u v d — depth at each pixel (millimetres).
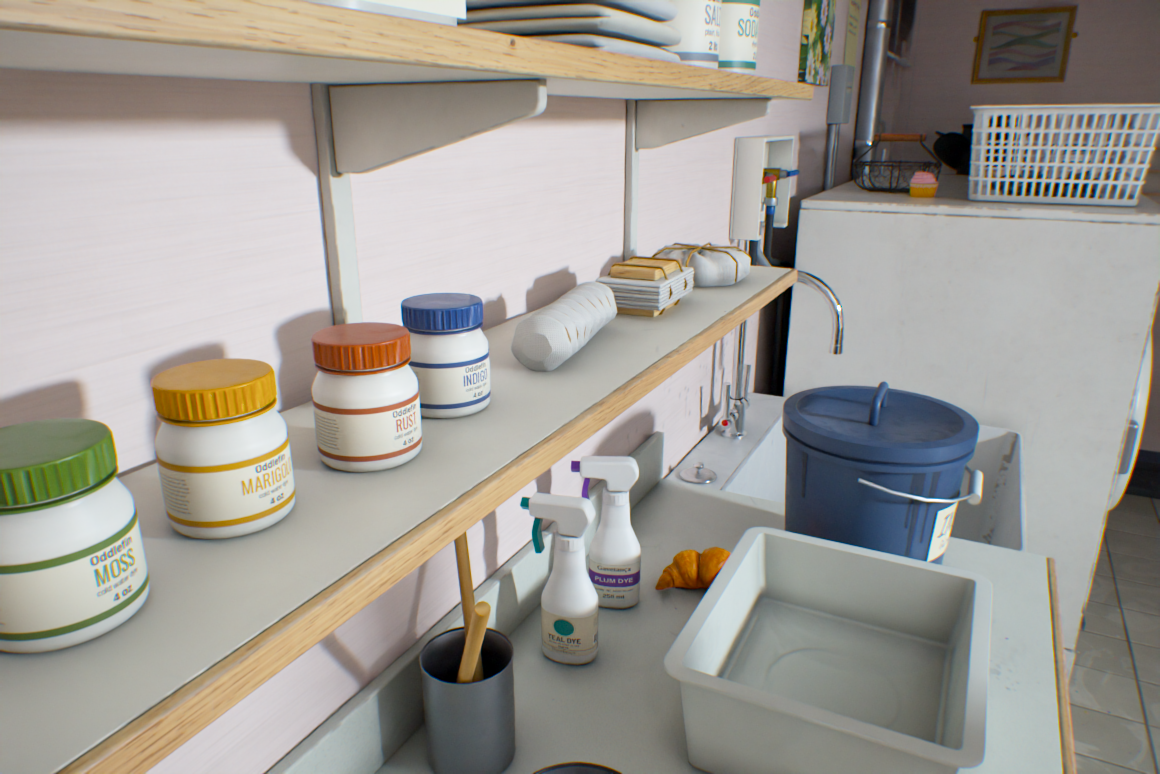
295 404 662
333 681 757
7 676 332
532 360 722
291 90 612
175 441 422
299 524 456
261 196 601
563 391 677
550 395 667
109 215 500
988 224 1688
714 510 1346
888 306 1826
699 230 1505
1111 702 2219
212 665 339
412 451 535
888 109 3707
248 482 432
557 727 867
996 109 1708
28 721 307
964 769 809
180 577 403
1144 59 3337
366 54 355
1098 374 1674
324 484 506
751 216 1642
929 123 3761
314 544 434
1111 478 1718
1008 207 1673
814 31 2002
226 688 337
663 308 937
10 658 343
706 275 1075
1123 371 1652
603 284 869
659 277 924
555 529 1098
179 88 530
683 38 880
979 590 888
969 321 1758
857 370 1898
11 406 465
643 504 1367
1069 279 1649
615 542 1045
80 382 500
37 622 337
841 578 980
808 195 2315
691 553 1119
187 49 313
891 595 957
